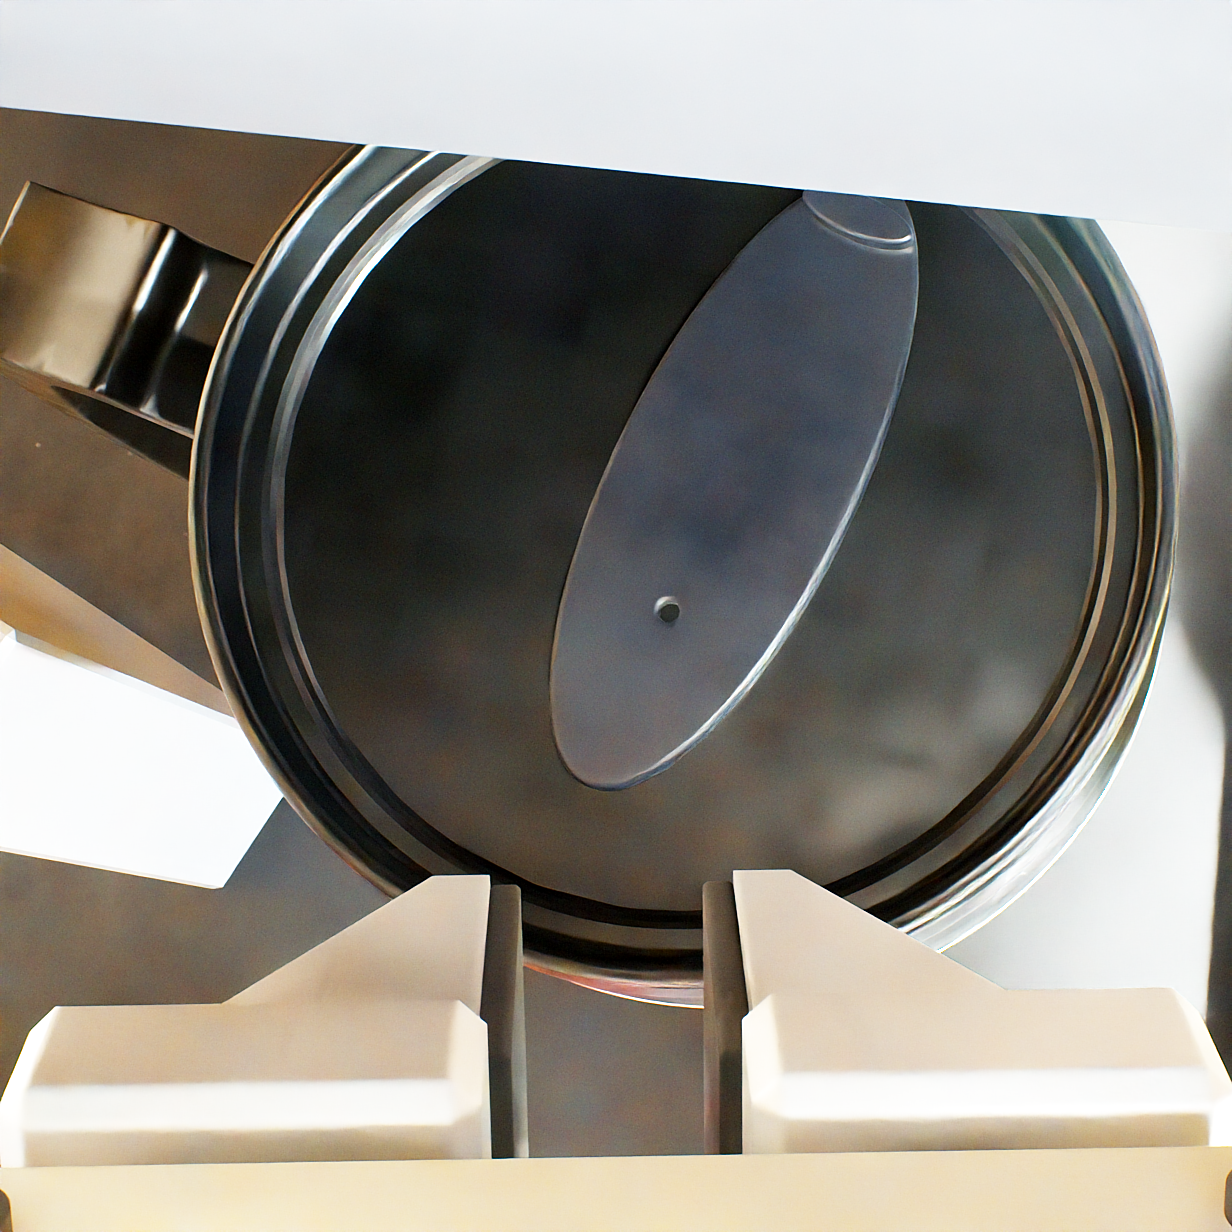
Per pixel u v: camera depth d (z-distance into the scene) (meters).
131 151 0.434
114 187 0.433
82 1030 0.145
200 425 0.238
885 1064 0.140
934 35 0.060
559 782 0.236
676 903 0.233
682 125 0.069
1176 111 0.063
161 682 0.353
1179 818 0.394
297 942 0.409
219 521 0.239
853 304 0.237
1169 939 0.392
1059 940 0.394
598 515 0.237
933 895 0.222
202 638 0.419
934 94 0.064
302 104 0.072
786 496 0.235
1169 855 0.394
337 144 0.429
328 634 0.241
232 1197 0.129
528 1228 0.126
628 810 0.235
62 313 0.266
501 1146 0.157
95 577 0.423
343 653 0.241
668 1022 0.400
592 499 0.240
